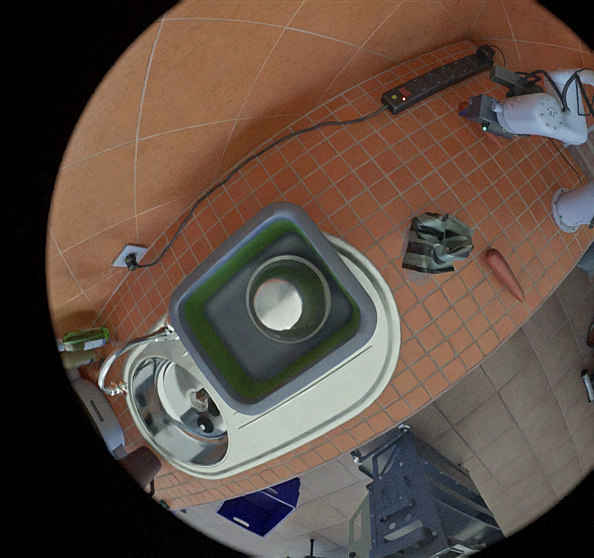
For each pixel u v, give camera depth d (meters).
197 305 0.538
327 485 1.460
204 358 0.476
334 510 1.444
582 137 0.331
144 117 0.293
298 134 0.622
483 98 0.441
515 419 1.486
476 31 0.581
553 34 0.368
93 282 0.476
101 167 0.288
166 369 0.736
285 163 0.617
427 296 0.604
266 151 0.619
